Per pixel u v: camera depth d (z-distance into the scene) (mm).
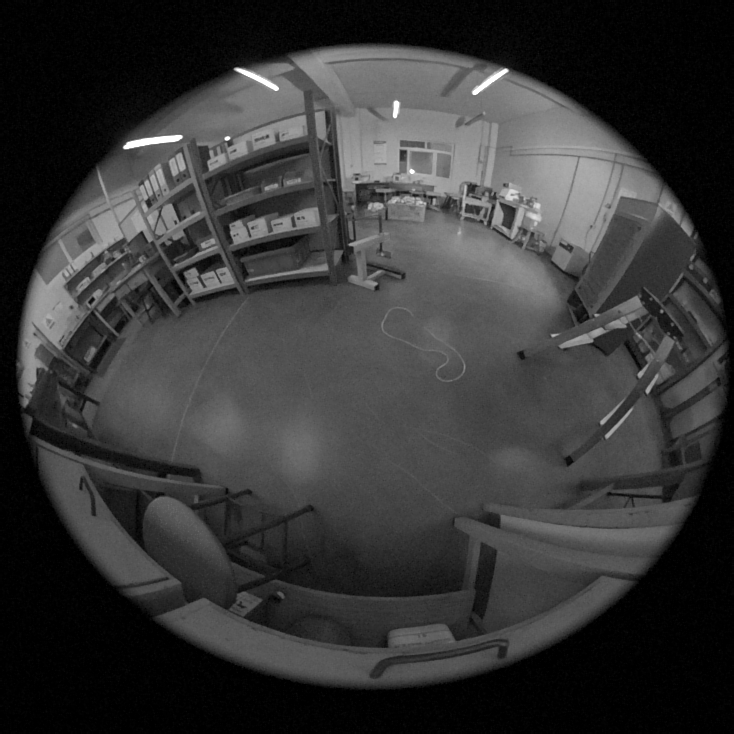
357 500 589
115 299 1378
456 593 228
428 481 622
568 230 1658
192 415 763
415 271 1430
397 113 1335
